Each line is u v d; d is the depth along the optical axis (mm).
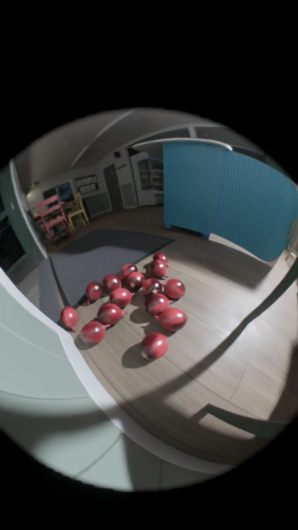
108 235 1099
